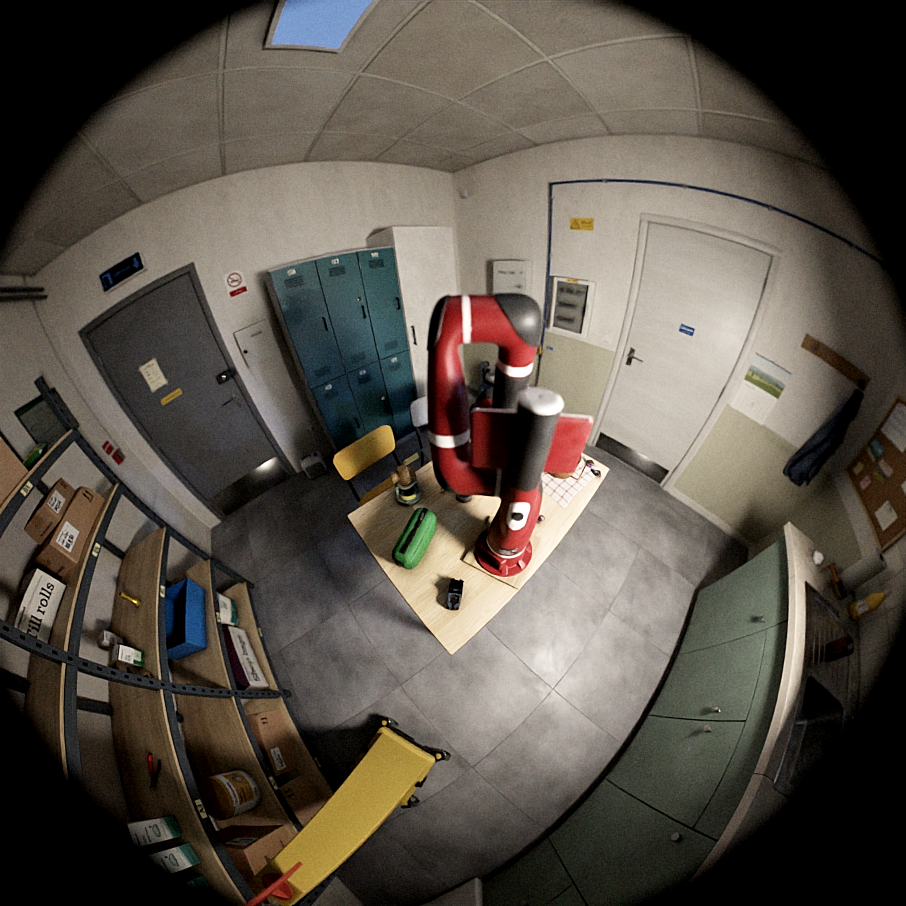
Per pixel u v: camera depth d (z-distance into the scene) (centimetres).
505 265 174.1
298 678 97.5
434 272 167.6
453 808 46.3
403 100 45.5
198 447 147.2
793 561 32.0
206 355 123.5
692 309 93.0
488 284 213.3
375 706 89.6
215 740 36.9
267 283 119.2
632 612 108.6
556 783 49.4
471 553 81.7
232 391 150.6
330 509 193.3
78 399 51.5
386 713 86.9
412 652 112.5
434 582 76.2
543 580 136.5
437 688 97.0
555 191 109.5
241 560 156.7
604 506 169.6
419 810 45.7
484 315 40.5
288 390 185.1
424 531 79.1
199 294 97.8
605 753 54.7
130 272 52.8
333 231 134.6
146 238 49.9
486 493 63.0
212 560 108.5
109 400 77.0
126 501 82.6
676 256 81.9
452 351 45.7
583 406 208.2
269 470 206.3
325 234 132.5
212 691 47.4
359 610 131.9
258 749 41.9
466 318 41.0
